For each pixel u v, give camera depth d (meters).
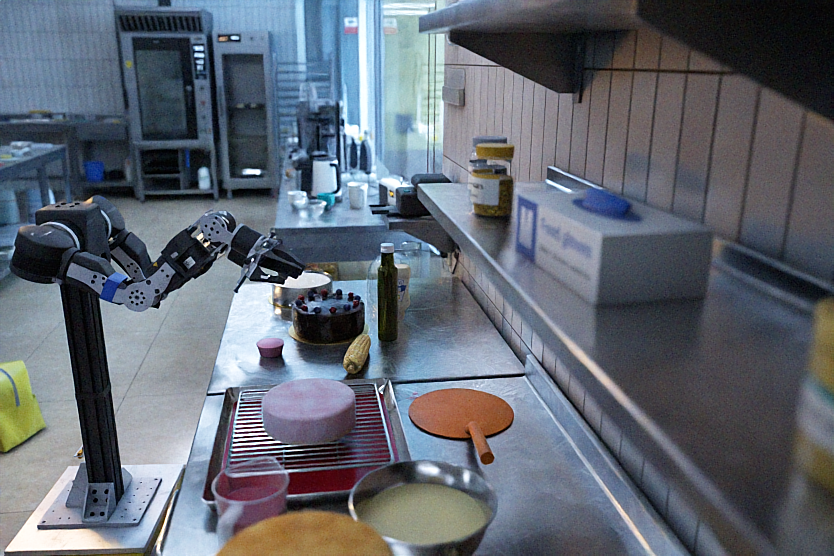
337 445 1.199
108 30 8.303
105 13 8.247
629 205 0.751
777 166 0.743
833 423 0.384
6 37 8.227
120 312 4.616
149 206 7.942
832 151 0.665
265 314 1.934
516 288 0.750
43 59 8.352
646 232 0.682
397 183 3.366
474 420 1.358
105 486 1.780
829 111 0.596
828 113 0.596
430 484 1.071
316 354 1.674
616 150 1.123
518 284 0.756
